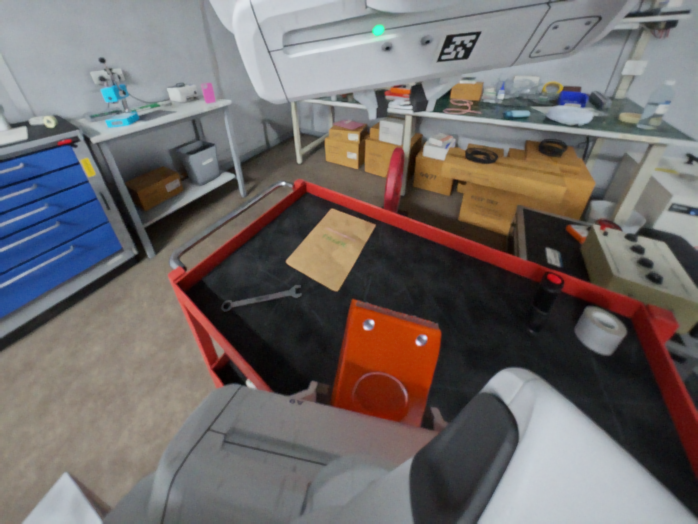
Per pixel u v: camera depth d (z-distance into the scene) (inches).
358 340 6.19
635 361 14.26
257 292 19.71
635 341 15.13
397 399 6.14
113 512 3.71
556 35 5.03
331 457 4.43
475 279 19.52
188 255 63.87
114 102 54.48
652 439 11.60
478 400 2.55
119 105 71.08
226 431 4.74
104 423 35.92
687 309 30.54
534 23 4.80
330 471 3.70
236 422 4.98
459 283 19.30
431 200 78.04
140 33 72.01
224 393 5.83
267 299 18.93
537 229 50.06
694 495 10.19
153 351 44.08
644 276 33.17
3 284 41.83
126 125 55.33
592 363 14.30
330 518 2.46
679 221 49.40
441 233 22.54
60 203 46.87
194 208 82.27
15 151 41.13
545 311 14.62
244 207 28.09
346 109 117.20
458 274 20.01
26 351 45.43
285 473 3.98
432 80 7.10
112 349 44.80
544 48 5.29
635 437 11.69
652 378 13.54
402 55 5.37
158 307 51.53
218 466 3.97
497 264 20.43
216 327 17.47
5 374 42.32
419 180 83.53
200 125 92.30
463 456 2.23
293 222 26.99
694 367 30.40
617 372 13.87
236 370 25.10
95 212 51.54
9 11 52.54
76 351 44.89
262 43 5.02
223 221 26.05
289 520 3.36
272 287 20.03
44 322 49.85
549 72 70.88
